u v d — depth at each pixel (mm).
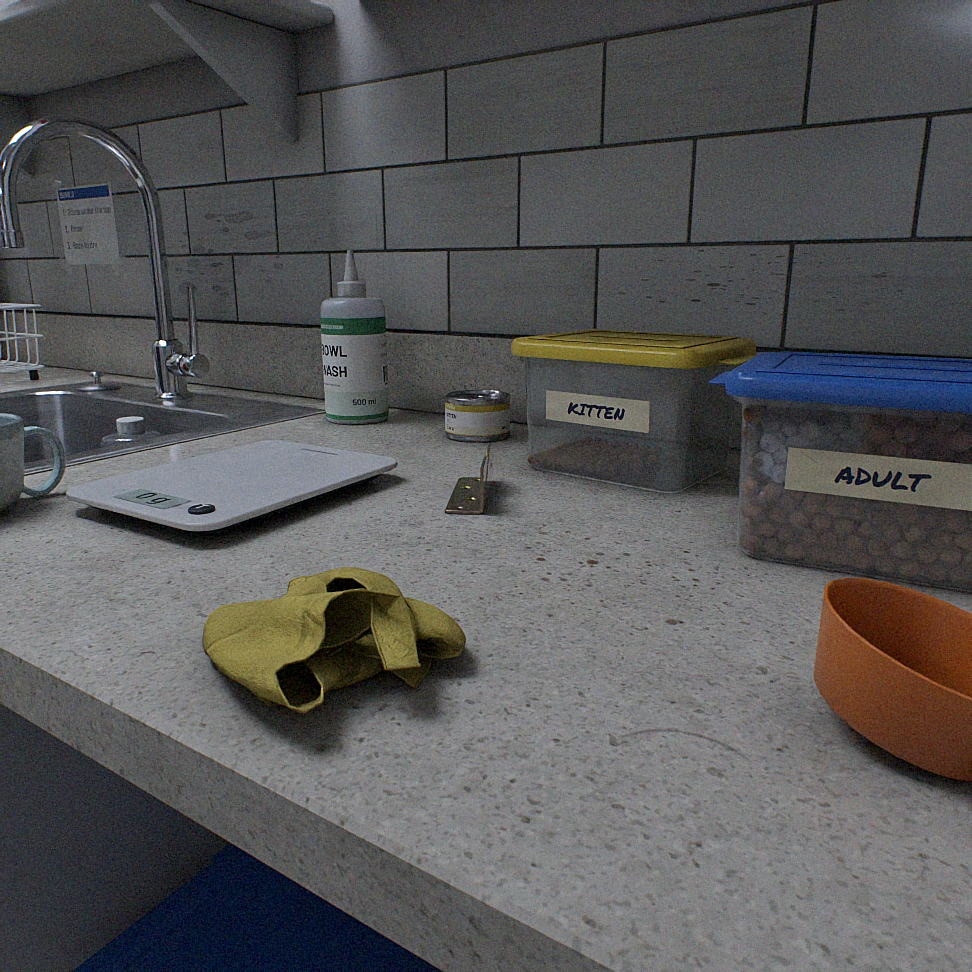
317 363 1096
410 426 918
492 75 861
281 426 922
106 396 1132
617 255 826
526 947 226
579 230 844
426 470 717
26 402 1162
